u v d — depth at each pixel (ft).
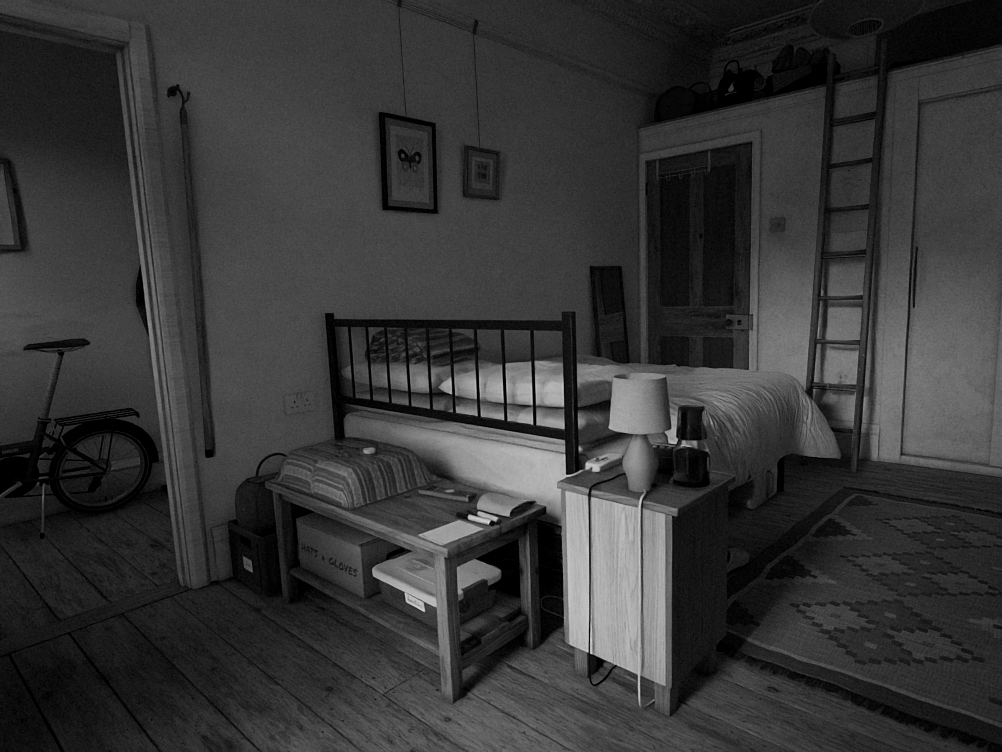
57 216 11.103
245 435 8.555
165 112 7.551
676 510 5.002
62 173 11.111
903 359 11.987
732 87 13.726
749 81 13.560
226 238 8.184
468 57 11.004
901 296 11.874
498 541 6.037
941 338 11.666
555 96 12.782
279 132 8.604
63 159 11.108
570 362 6.261
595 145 13.887
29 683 6.242
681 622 5.295
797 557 8.309
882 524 9.276
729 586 7.602
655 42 15.345
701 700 5.594
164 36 7.484
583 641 5.847
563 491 5.772
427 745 5.178
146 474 11.672
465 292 11.344
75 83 11.156
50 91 10.901
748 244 13.710
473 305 11.512
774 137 13.054
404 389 8.451
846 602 7.114
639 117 15.094
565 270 13.417
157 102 7.480
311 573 7.495
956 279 11.394
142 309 12.092
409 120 10.007
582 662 5.988
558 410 7.002
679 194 14.671
